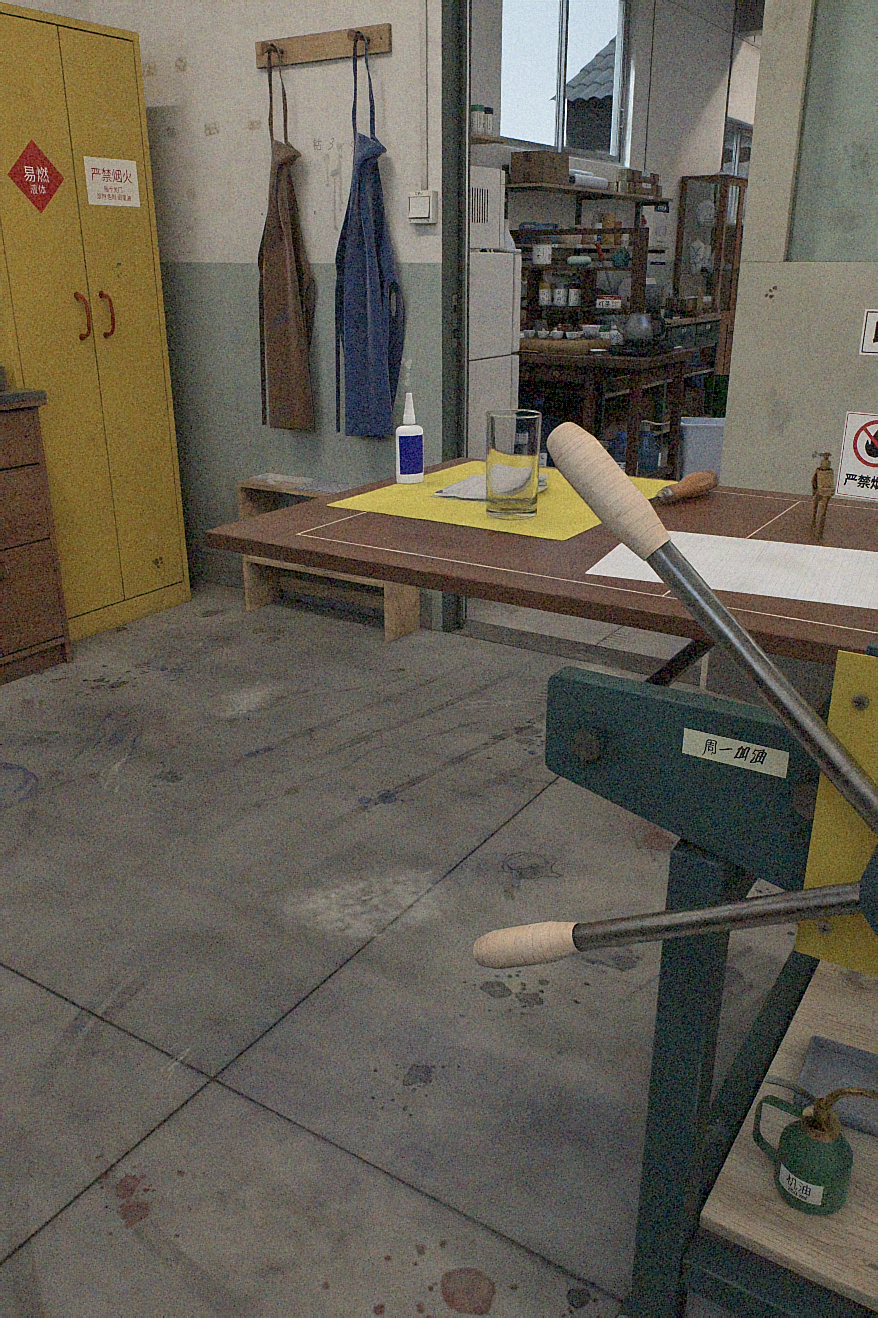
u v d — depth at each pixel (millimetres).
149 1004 1727
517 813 2329
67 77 2959
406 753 2604
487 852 2168
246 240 3408
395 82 2953
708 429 5513
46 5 3340
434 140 2943
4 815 2318
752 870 907
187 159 3438
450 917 1954
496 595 1023
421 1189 1383
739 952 1853
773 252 2470
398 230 3093
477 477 1452
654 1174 1063
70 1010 1714
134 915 1962
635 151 7177
